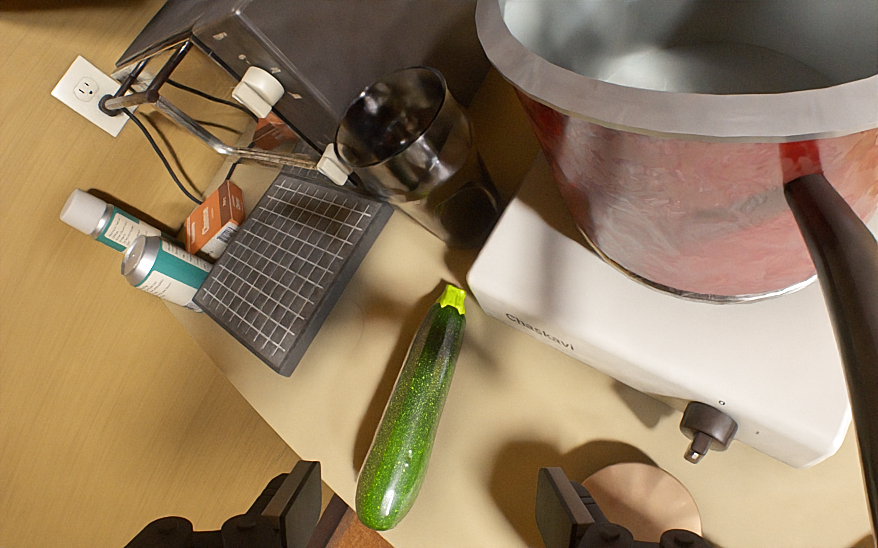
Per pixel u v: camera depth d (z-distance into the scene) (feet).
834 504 0.568
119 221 1.707
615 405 0.855
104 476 2.179
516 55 0.461
